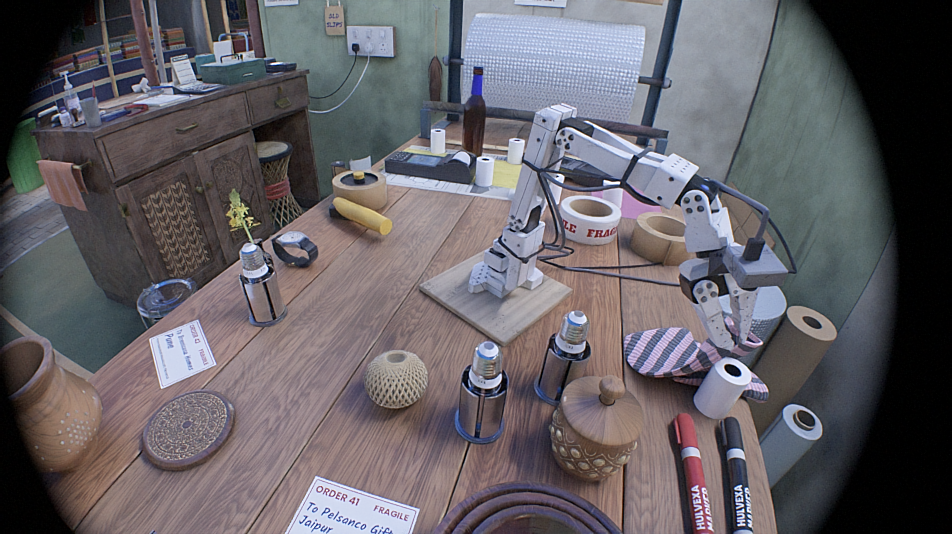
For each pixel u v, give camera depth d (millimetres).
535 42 1067
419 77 2094
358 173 780
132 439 362
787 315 861
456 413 406
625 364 470
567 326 375
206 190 1667
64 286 1838
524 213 458
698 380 430
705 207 326
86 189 1272
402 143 2337
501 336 492
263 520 312
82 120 1223
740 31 1505
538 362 470
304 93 2143
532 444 381
